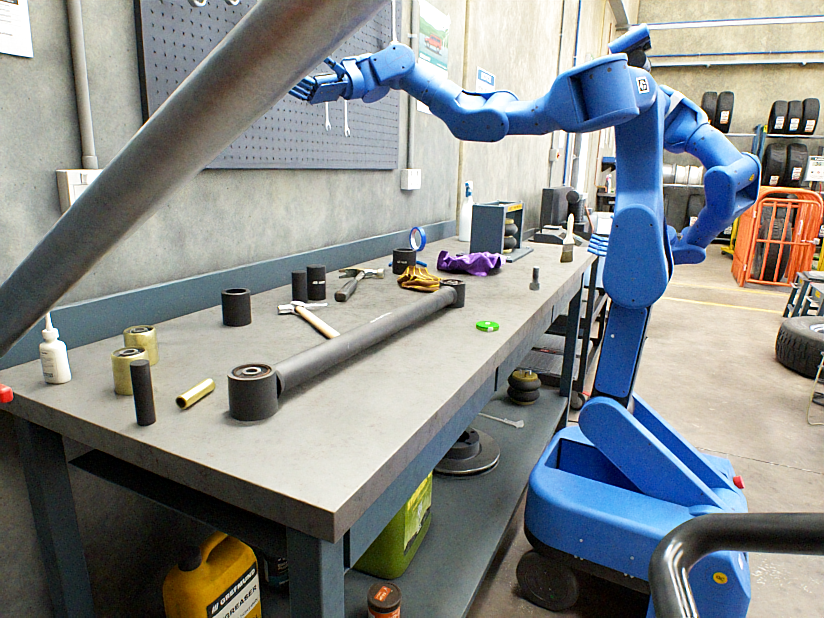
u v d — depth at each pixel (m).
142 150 0.186
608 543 1.359
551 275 1.727
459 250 2.182
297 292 1.255
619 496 1.435
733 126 9.599
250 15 0.156
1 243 0.849
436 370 0.903
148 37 1.011
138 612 1.206
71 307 0.941
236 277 1.309
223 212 1.282
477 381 0.920
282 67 0.160
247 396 0.699
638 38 1.251
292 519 0.558
